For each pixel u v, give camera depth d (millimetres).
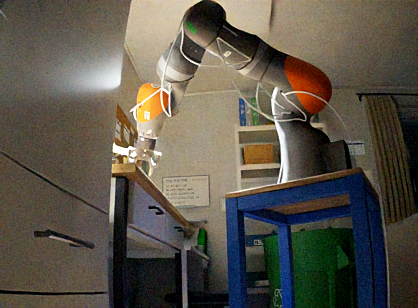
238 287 903
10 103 428
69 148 628
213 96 3503
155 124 1305
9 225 411
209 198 3144
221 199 3139
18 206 440
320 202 1112
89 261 677
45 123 536
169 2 2284
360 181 800
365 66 3057
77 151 664
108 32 851
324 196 858
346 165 990
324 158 1027
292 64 1089
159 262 2589
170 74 1163
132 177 956
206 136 3363
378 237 1079
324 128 2871
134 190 962
